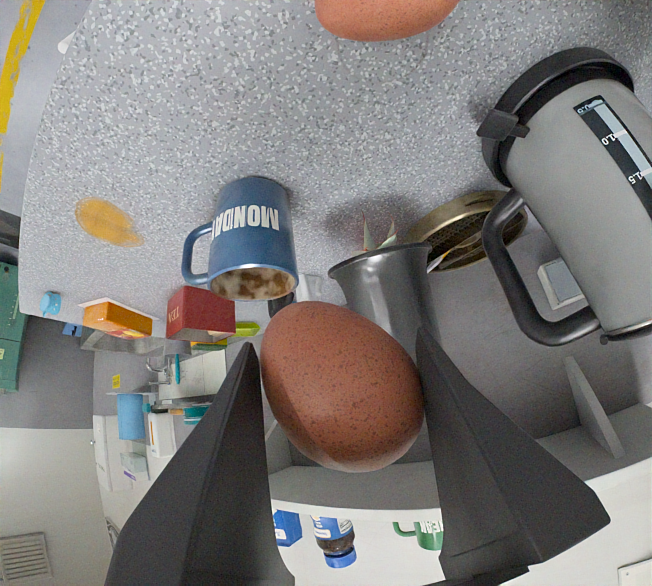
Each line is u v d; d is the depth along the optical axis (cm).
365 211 31.8
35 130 58.8
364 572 41.4
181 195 21.9
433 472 38.6
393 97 18.4
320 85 16.4
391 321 24.6
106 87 10.9
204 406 69.4
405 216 34.6
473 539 5.4
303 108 17.8
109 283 31.2
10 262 109.7
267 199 22.0
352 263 25.2
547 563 28.0
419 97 18.8
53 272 24.3
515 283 23.9
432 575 35.8
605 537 25.2
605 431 24.3
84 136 12.8
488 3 12.0
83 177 15.7
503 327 47.1
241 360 7.9
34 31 32.0
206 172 20.6
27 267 21.2
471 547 5.4
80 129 12.2
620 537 23.8
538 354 42.7
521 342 44.7
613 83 14.0
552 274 40.3
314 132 20.1
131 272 30.5
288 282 24.8
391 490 34.9
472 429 5.9
